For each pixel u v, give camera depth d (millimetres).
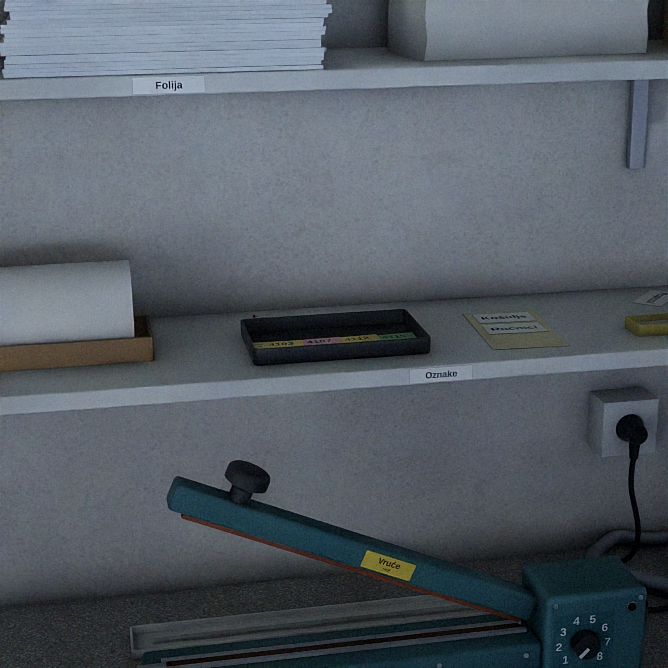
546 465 1758
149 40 1258
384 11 1539
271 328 1517
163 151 1536
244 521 1348
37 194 1522
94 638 1575
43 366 1404
